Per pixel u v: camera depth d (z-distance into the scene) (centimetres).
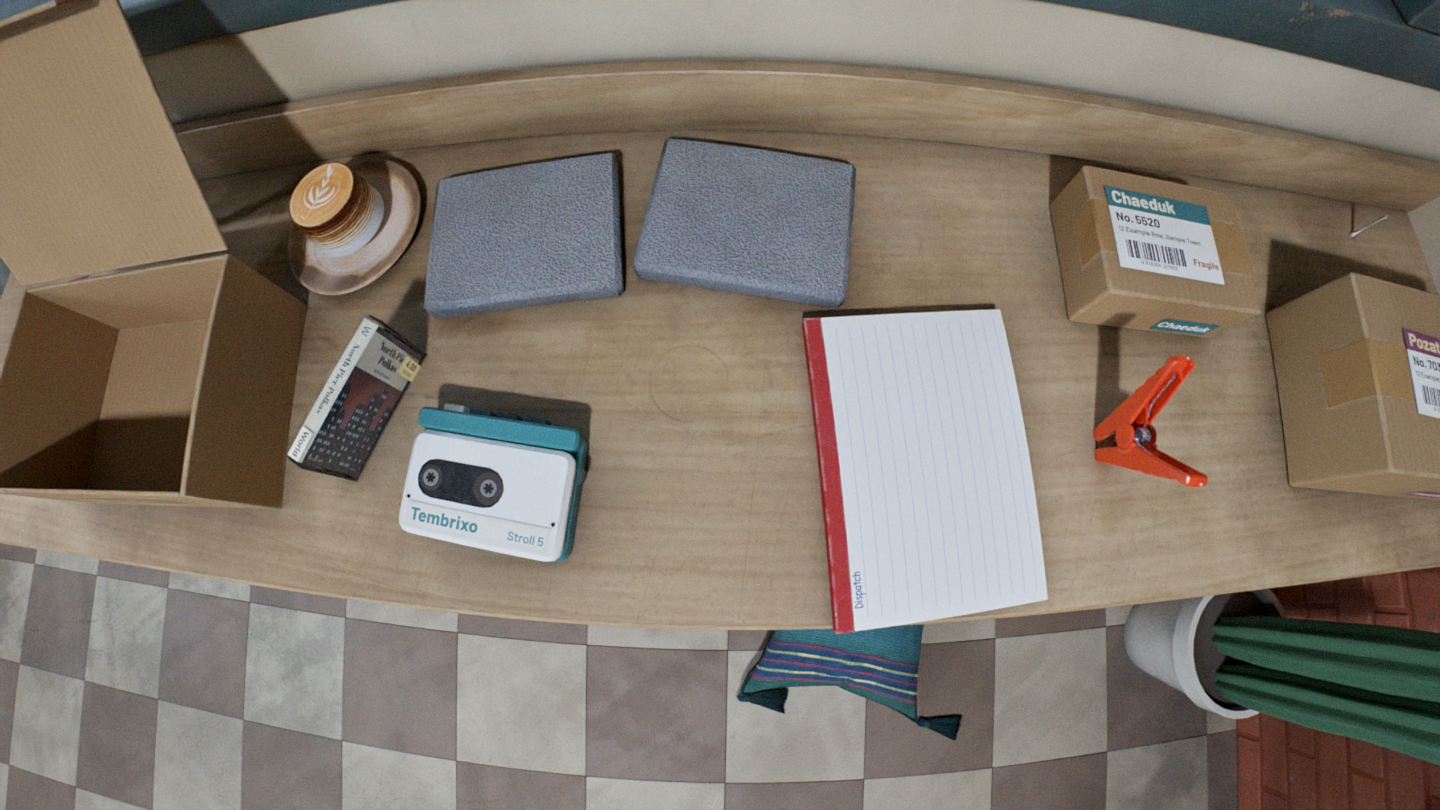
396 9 33.9
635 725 115.3
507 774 112.5
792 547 37.8
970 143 45.4
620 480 39.2
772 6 35.2
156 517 38.9
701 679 117.7
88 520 38.9
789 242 41.0
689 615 36.9
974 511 36.8
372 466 39.8
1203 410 39.3
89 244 32.4
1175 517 37.2
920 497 37.2
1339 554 35.7
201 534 38.5
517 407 40.7
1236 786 104.5
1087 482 38.2
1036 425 39.4
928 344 39.9
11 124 26.2
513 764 113.0
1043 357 40.7
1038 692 113.9
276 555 38.1
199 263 34.1
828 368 39.6
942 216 43.9
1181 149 41.8
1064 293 42.0
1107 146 43.1
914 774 110.6
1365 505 36.6
